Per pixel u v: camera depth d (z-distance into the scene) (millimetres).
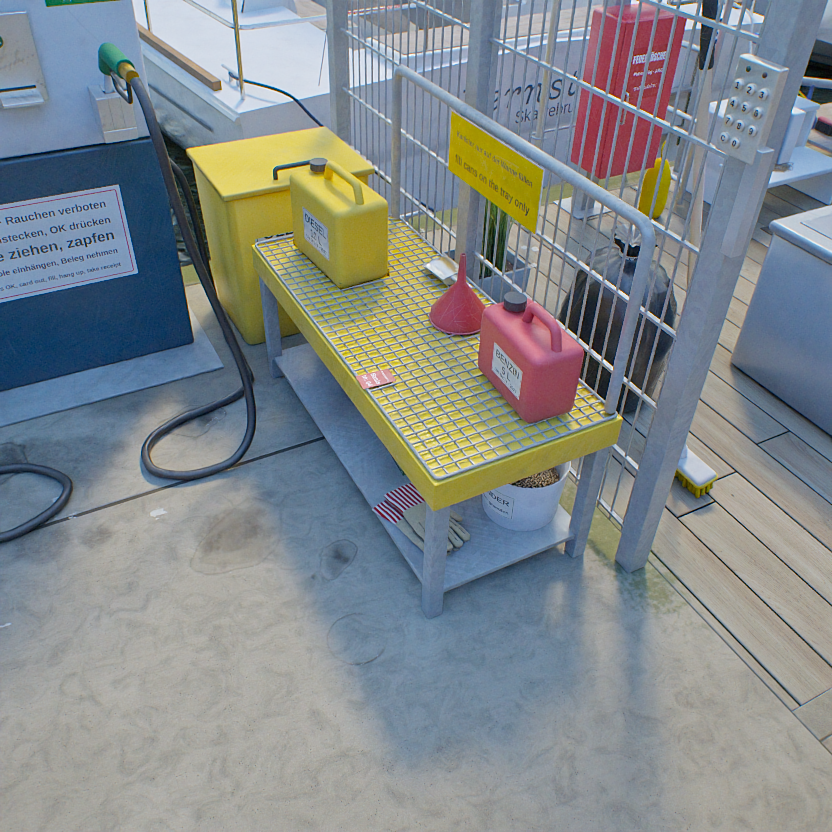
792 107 1370
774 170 3693
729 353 2917
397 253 2423
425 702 1832
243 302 2764
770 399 2715
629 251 2406
